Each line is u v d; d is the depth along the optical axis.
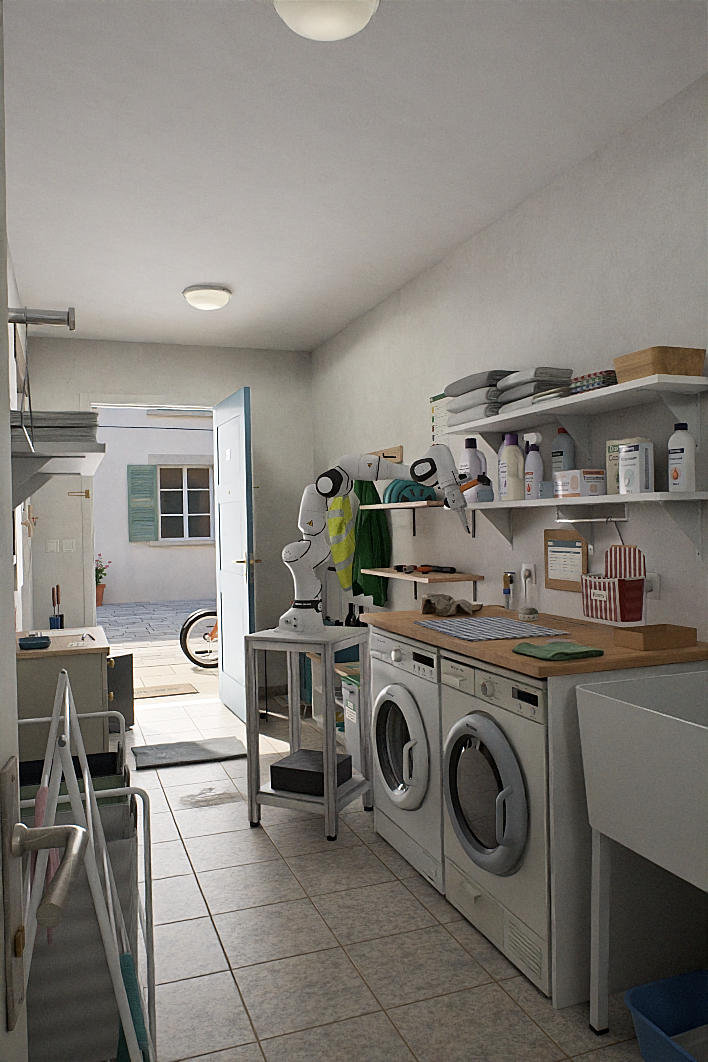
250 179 2.908
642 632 2.322
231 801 3.606
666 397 2.278
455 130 2.570
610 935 2.079
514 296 3.241
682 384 2.170
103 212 3.182
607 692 1.967
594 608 2.403
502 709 2.237
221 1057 1.866
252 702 3.285
